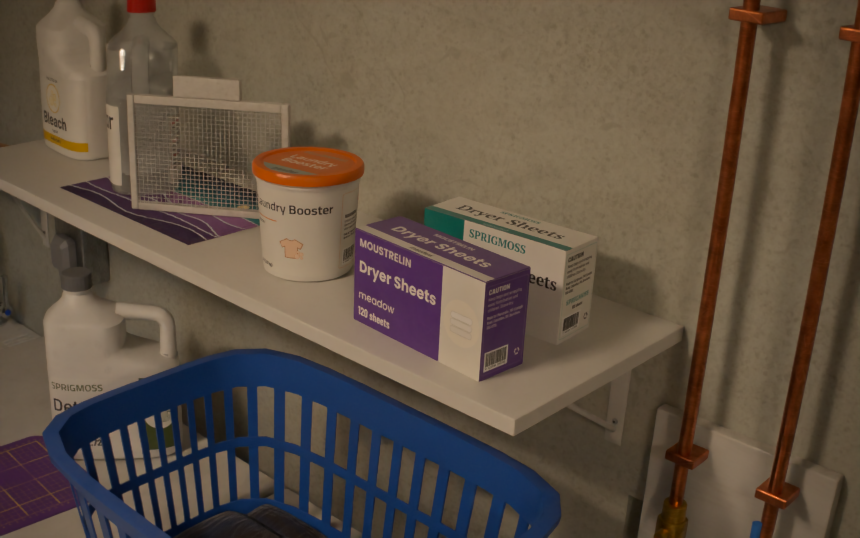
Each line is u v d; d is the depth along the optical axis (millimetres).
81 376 1536
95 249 1933
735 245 1112
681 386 1202
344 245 1234
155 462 1607
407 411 1280
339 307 1170
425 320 1061
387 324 1106
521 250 1108
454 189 1351
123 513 1048
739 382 1151
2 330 2245
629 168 1174
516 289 1025
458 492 1492
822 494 1096
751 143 1071
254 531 1358
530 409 983
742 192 1091
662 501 1237
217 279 1222
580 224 1237
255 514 1390
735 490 1166
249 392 1410
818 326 1073
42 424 1683
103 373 1541
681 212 1145
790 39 1015
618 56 1146
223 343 1781
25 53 1990
